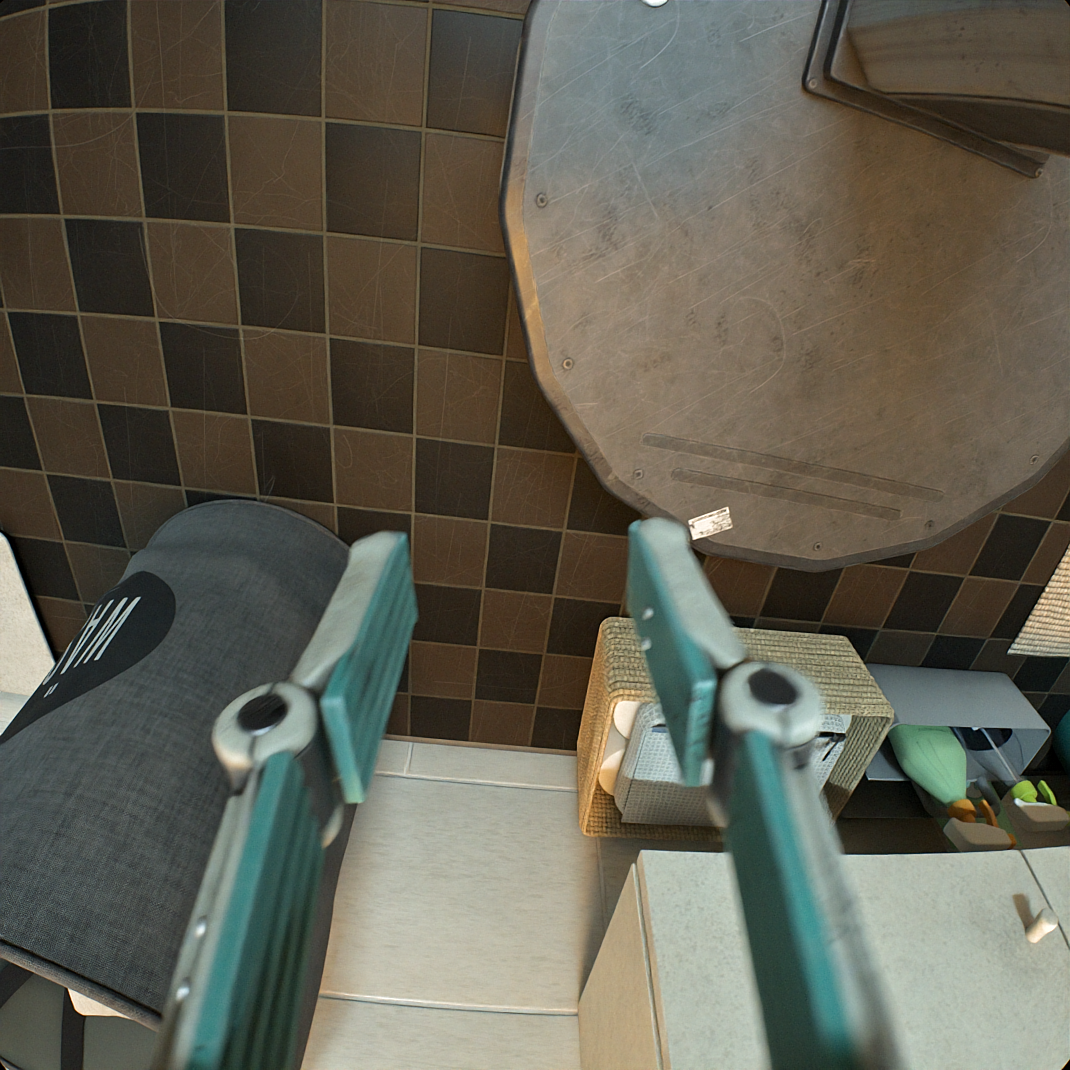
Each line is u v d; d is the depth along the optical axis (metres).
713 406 0.446
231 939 0.070
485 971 0.738
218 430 0.731
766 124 0.355
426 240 0.629
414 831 0.876
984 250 0.389
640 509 0.491
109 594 0.628
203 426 0.728
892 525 0.498
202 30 0.525
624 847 0.898
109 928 0.372
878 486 0.478
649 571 0.138
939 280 0.400
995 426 0.454
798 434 0.458
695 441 0.460
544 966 0.752
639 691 0.755
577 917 0.807
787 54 0.336
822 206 0.378
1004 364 0.429
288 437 0.737
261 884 0.078
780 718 0.096
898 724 0.825
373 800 0.906
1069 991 0.448
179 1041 0.059
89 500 0.776
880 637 0.904
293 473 0.761
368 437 0.738
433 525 0.800
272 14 0.522
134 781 0.449
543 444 0.744
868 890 0.529
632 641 0.831
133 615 0.583
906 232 0.385
